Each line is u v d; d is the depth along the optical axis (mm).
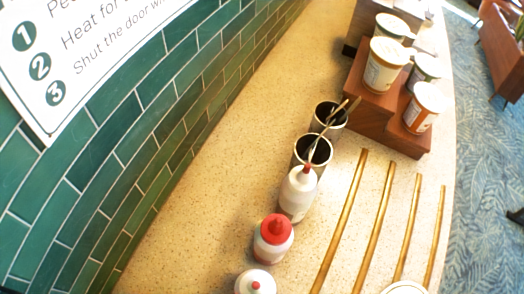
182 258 509
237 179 606
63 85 225
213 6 435
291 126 687
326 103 603
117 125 342
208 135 657
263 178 610
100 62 263
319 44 871
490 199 1590
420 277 497
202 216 558
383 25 578
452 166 649
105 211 378
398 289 474
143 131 407
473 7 3596
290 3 812
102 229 382
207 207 569
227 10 485
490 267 1315
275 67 796
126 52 295
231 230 546
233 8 502
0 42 134
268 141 660
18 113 184
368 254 524
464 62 2469
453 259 1368
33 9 152
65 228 296
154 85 387
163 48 368
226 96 665
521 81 1727
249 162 629
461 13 3268
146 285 473
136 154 411
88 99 269
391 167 635
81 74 243
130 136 380
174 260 505
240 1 514
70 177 285
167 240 526
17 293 198
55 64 204
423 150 610
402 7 633
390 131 621
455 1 3528
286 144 659
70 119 252
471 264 1341
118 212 413
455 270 1329
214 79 567
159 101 416
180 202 570
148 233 530
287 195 449
